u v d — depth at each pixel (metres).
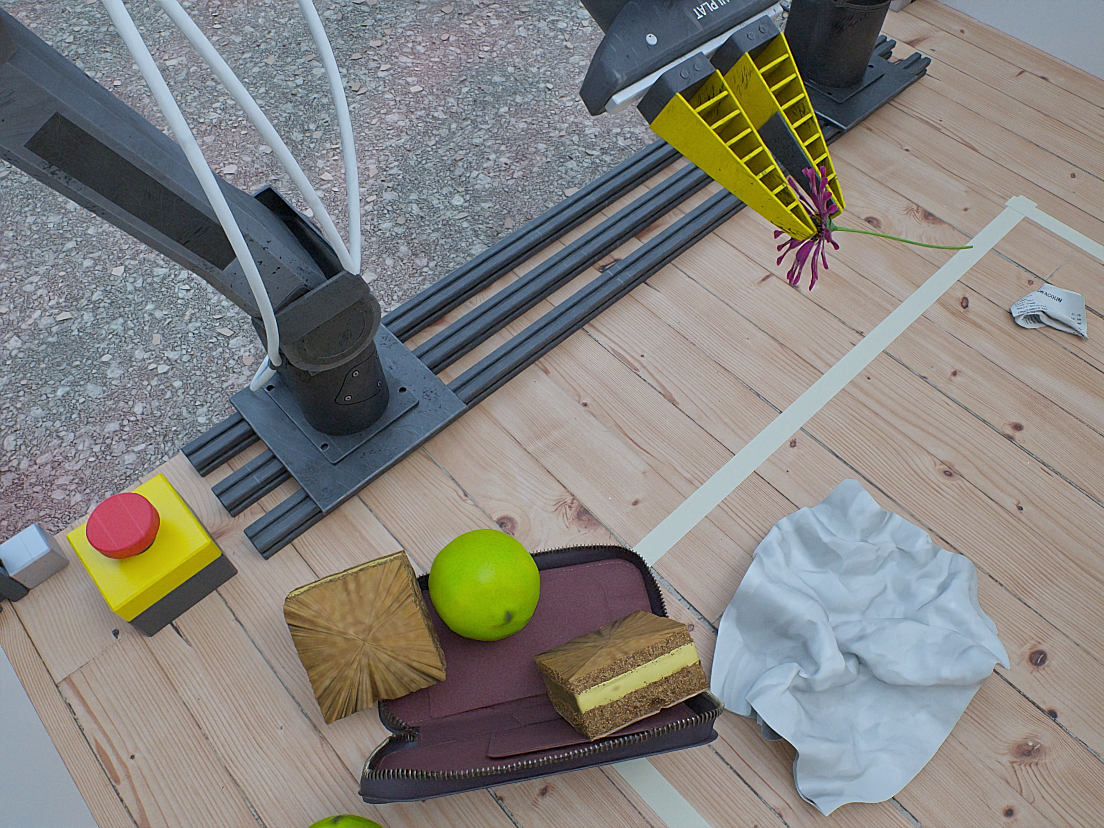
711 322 0.652
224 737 0.475
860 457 0.582
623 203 0.730
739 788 0.460
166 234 0.363
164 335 1.669
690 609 0.519
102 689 0.491
